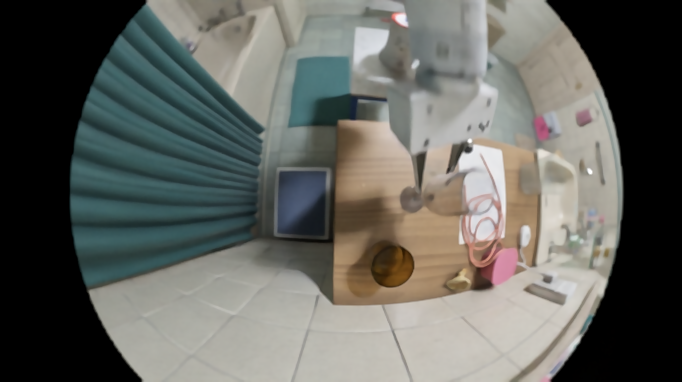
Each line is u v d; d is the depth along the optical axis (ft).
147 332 0.266
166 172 1.078
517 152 1.270
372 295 1.181
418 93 0.443
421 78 0.454
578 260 0.660
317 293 1.367
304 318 0.971
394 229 1.216
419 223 1.219
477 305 0.923
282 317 0.945
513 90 4.259
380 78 1.919
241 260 1.957
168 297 0.691
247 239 3.168
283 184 3.594
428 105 0.442
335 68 4.137
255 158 3.028
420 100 0.427
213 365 0.361
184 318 0.584
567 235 0.853
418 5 0.253
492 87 4.220
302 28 4.311
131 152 0.624
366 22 4.345
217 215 1.982
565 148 2.789
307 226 3.539
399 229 1.216
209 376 0.282
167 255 1.127
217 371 0.337
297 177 3.605
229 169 2.239
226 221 2.241
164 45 0.571
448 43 0.294
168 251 1.143
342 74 4.113
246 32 2.959
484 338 0.557
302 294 1.322
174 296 0.744
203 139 1.591
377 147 1.254
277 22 2.999
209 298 0.928
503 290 0.998
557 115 2.843
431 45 0.329
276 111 4.060
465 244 1.208
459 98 0.436
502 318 0.653
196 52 2.407
